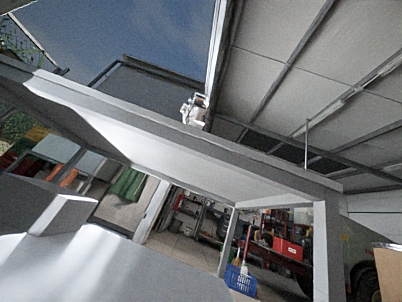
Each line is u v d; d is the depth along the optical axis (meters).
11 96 0.817
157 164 1.123
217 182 0.951
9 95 0.809
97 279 0.576
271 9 1.914
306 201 0.537
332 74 2.310
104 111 0.499
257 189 0.776
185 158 0.748
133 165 1.411
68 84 0.516
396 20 1.639
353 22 1.764
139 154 1.041
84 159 1.829
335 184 0.484
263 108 3.381
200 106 1.029
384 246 1.147
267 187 0.693
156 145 0.730
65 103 0.521
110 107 0.509
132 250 0.980
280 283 2.916
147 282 0.690
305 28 1.958
